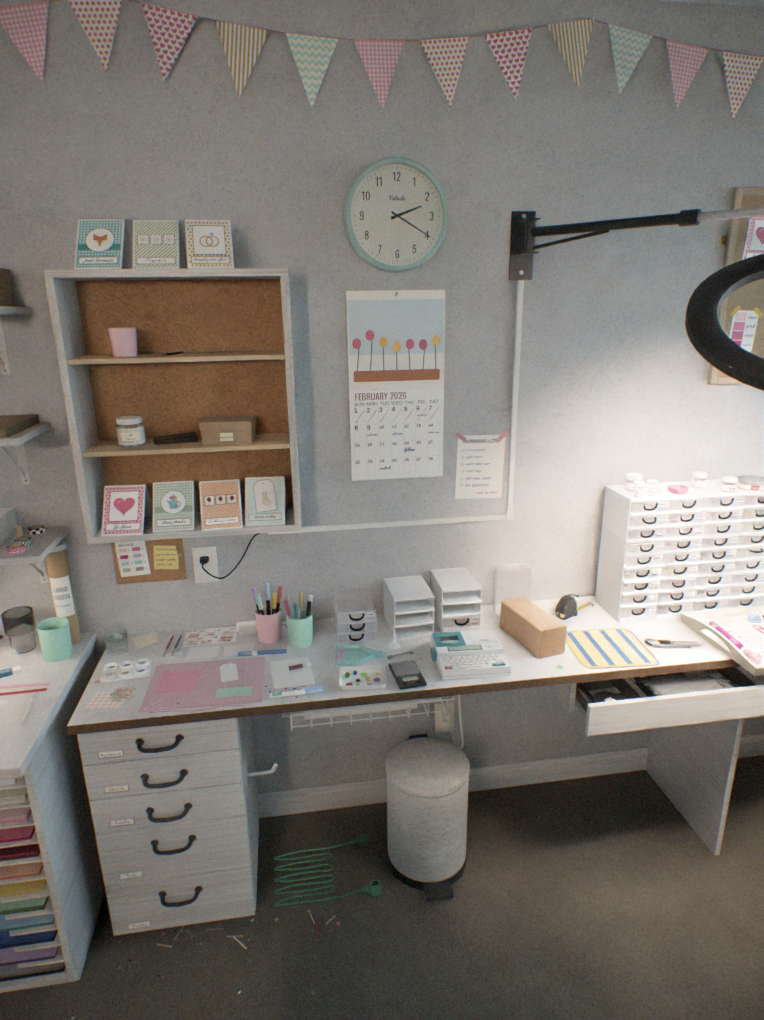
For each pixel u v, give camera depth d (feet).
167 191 5.395
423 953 5.791
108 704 5.343
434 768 6.288
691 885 6.428
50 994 5.489
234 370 5.884
